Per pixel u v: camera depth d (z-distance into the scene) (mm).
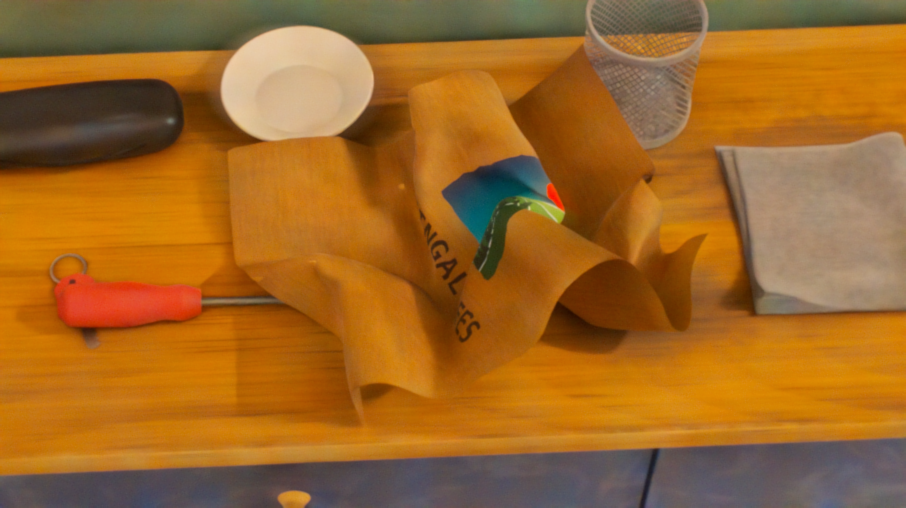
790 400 1008
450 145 1064
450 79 1077
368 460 1041
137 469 1038
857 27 1198
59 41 1205
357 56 1156
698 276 1065
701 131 1139
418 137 1065
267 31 1206
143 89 1121
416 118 1067
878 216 1086
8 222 1098
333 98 1151
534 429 998
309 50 1170
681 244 1081
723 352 1030
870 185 1098
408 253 1073
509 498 1095
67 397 1015
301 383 1019
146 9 1181
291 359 1030
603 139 1085
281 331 1043
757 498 1112
